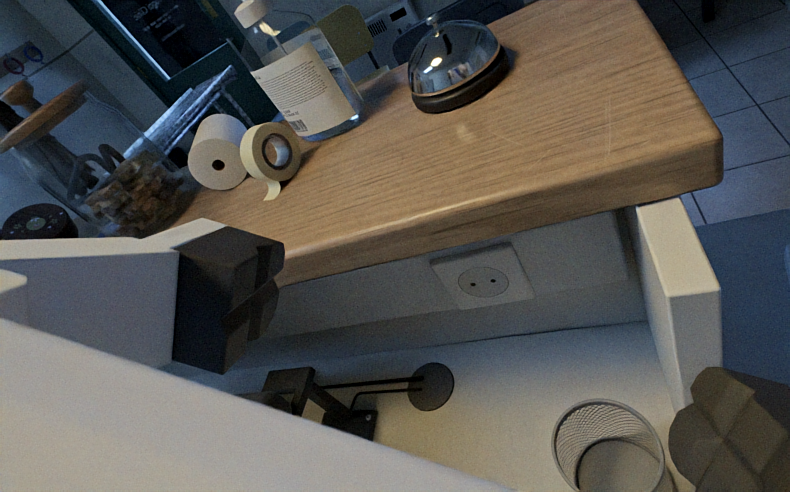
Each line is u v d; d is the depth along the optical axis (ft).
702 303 0.652
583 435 1.350
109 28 9.873
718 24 6.447
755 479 0.176
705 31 6.488
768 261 1.533
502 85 1.086
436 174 0.966
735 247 1.623
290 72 1.243
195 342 0.204
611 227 1.198
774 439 0.168
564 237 1.255
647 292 1.134
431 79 1.090
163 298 0.193
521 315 1.727
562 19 1.163
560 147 0.818
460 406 1.743
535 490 1.420
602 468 1.361
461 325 1.853
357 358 2.189
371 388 2.021
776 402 0.184
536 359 1.717
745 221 1.670
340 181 1.175
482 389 1.745
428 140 1.085
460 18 4.757
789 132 4.668
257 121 11.181
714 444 0.202
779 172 4.421
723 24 6.391
